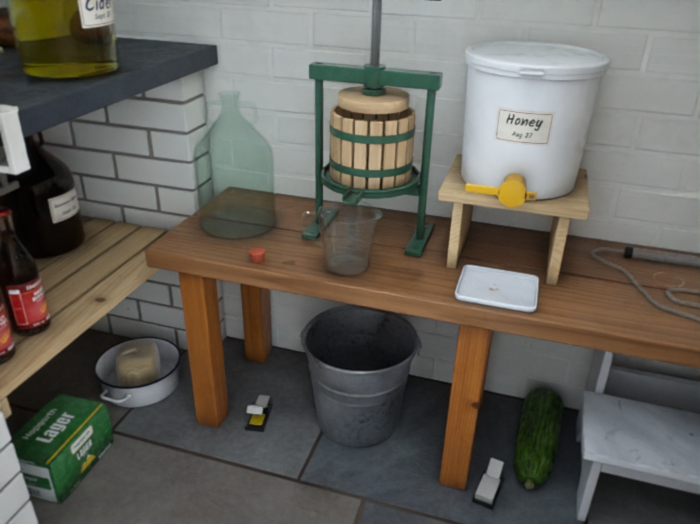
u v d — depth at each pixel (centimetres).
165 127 151.7
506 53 116.6
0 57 130.7
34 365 115.1
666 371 153.3
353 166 136.5
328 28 139.9
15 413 160.4
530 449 142.6
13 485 113.5
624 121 130.3
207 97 156.9
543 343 159.9
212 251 133.5
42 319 122.2
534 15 126.3
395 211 154.3
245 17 144.5
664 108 126.9
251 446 152.1
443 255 134.2
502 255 134.8
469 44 132.6
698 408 147.4
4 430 109.2
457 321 118.2
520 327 114.7
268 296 175.0
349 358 166.1
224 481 142.3
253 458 148.7
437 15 131.8
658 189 134.6
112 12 115.8
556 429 149.0
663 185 133.7
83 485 140.5
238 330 189.4
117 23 155.0
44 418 141.9
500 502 138.9
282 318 182.1
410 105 142.2
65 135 161.8
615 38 123.9
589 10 123.0
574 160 116.9
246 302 172.0
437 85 120.7
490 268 127.1
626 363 155.7
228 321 189.0
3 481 110.9
